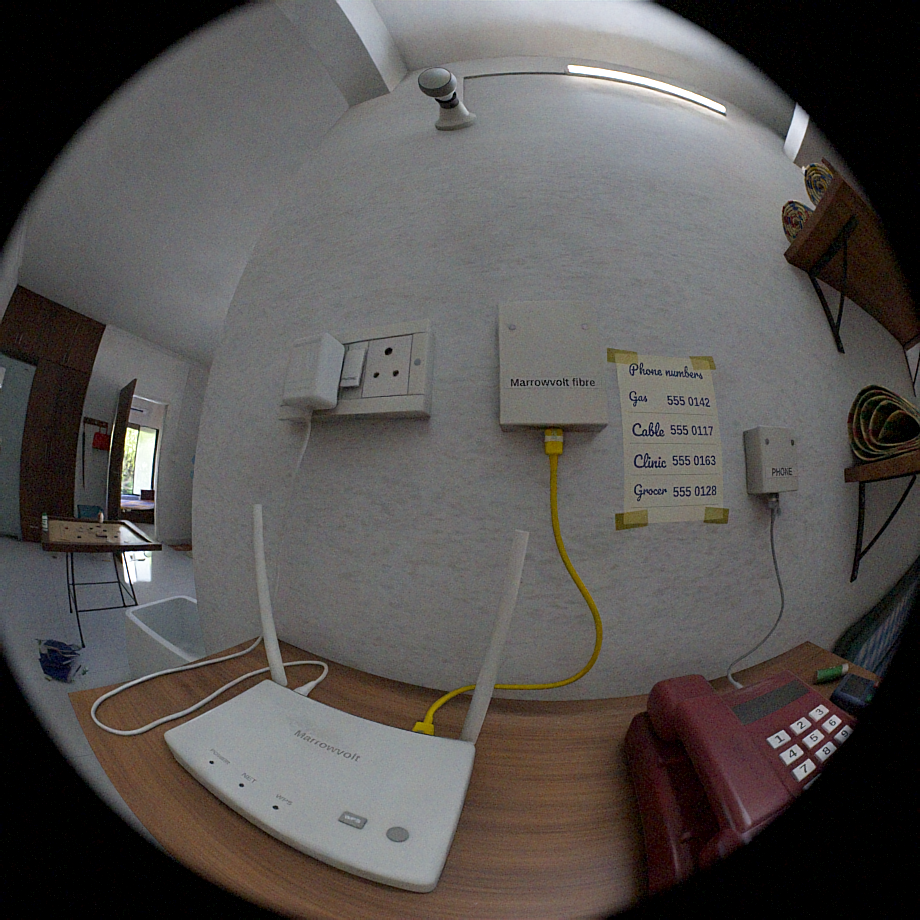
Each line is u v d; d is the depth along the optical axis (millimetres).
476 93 377
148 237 1077
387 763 107
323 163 432
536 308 231
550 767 120
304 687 182
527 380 224
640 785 71
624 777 91
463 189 310
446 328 281
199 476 355
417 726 155
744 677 136
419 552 257
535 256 270
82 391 1651
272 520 304
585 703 191
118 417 2131
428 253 303
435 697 218
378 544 268
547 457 242
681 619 188
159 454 3007
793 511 163
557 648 215
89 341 1624
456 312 281
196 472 359
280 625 285
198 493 352
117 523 1277
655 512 211
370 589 263
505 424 225
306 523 291
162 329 2404
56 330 1037
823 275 134
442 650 239
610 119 278
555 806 82
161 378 2940
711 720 68
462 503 254
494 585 237
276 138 797
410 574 256
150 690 104
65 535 633
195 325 2519
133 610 731
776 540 167
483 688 142
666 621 192
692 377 215
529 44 350
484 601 237
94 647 551
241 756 78
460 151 331
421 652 243
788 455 154
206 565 331
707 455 203
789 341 179
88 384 1745
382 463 277
